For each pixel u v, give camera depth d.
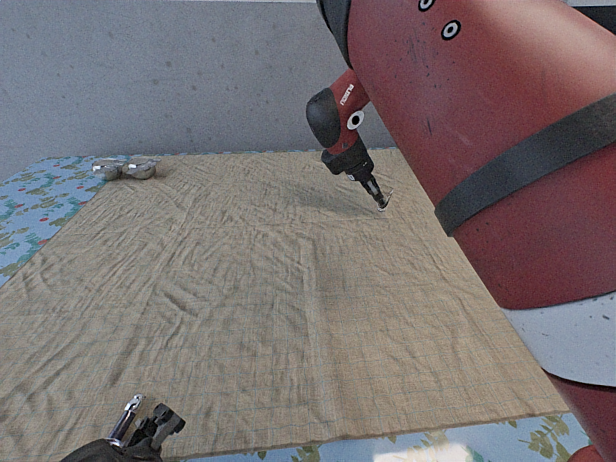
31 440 0.374
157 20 0.970
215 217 0.785
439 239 0.718
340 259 0.655
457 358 0.469
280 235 0.724
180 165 1.049
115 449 0.192
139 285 0.587
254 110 1.187
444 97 0.125
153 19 0.968
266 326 0.513
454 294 0.573
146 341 0.487
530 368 0.457
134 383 0.432
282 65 1.089
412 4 0.131
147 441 0.262
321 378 0.438
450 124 0.124
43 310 0.536
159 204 0.835
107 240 0.701
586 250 0.094
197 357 0.466
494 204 0.115
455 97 0.121
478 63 0.114
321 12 0.216
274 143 1.287
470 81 0.116
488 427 0.392
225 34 1.011
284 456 0.364
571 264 0.097
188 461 0.358
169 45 1.018
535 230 0.104
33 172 0.993
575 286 0.097
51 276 0.604
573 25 0.104
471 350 0.480
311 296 0.565
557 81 0.100
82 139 1.205
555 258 0.101
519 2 0.110
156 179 0.959
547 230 0.101
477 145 0.116
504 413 0.404
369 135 1.300
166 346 0.480
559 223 0.098
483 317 0.533
